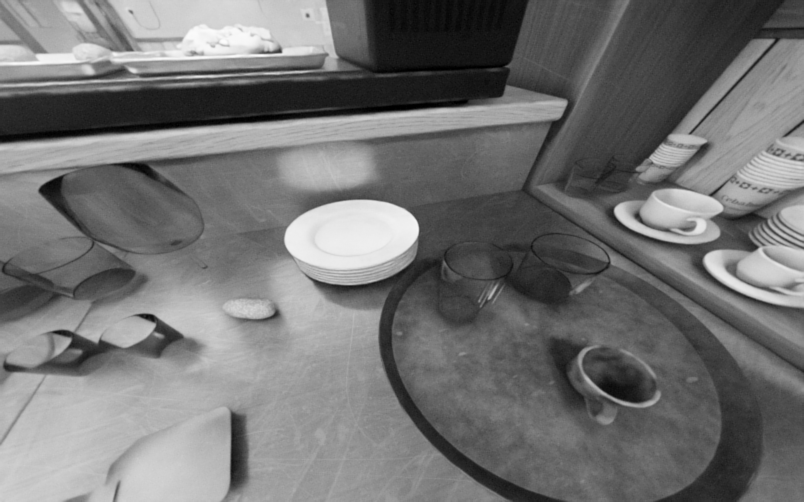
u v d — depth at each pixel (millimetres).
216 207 424
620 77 413
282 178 414
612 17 350
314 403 259
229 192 409
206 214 429
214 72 324
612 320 324
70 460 227
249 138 339
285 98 318
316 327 325
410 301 350
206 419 239
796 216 370
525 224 489
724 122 479
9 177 317
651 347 296
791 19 385
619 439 231
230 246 450
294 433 240
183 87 284
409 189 504
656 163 529
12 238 376
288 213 473
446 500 205
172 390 270
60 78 291
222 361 293
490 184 554
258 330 323
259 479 216
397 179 477
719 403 251
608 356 259
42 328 329
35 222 367
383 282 382
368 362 290
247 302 324
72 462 226
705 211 407
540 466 217
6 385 276
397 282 352
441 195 541
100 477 218
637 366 241
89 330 326
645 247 407
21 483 216
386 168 452
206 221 440
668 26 369
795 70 396
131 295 369
